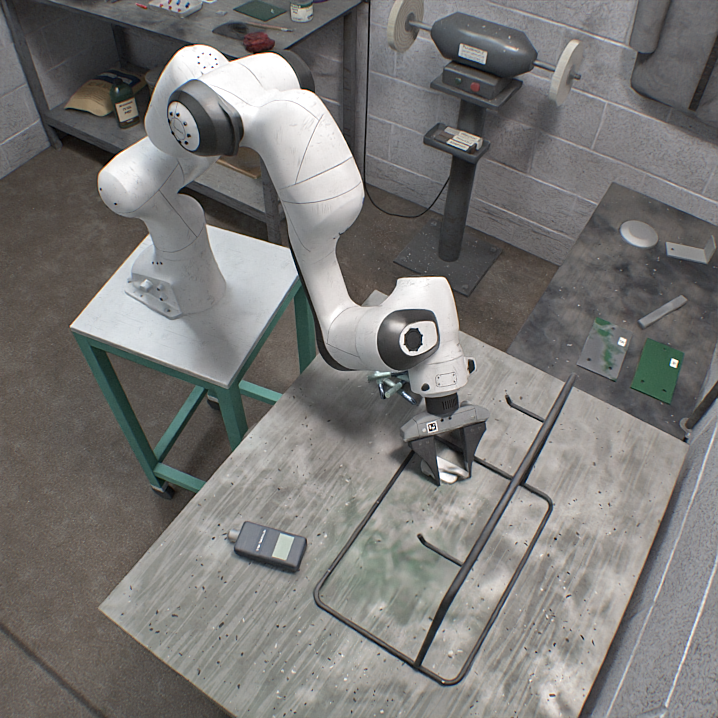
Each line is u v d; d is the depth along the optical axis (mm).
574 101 2133
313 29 2083
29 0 2643
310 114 794
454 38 1908
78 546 1893
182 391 2249
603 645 898
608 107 2078
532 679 870
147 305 1371
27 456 2073
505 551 988
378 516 1021
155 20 2128
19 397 2214
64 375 2277
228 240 1502
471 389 1172
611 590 949
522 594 946
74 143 3142
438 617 658
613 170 2229
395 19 1948
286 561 946
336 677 870
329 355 989
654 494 1048
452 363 977
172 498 2003
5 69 2713
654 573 964
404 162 2757
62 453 2085
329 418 1129
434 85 2032
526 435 1116
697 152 2003
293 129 790
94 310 1365
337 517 1018
